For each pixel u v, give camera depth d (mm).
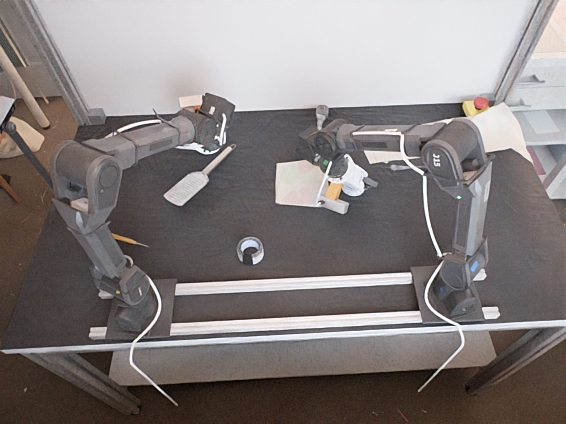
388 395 1612
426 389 1623
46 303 975
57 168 626
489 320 947
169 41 1146
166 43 1150
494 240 1068
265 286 975
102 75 1221
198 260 1039
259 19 1108
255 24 1119
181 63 1202
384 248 1056
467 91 1338
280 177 1183
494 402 1595
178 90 1277
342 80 1279
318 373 1430
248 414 1575
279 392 1620
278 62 1216
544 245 1059
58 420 1567
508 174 1195
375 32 1156
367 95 1330
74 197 663
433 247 1057
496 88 1322
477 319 921
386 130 770
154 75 1230
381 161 1223
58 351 970
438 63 1247
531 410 1579
